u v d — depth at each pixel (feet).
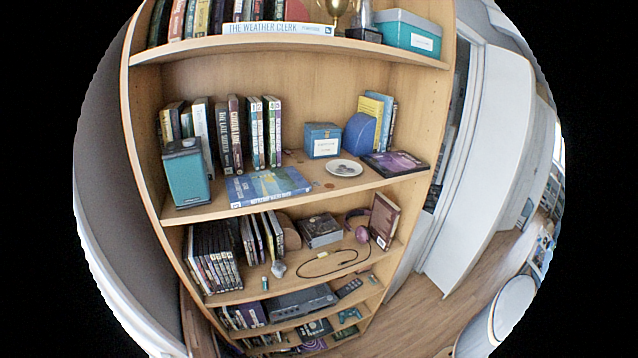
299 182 1.723
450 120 16.266
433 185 10.197
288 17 1.412
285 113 2.215
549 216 5.297
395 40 1.501
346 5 1.587
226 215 1.441
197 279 1.729
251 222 2.657
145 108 1.146
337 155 2.290
